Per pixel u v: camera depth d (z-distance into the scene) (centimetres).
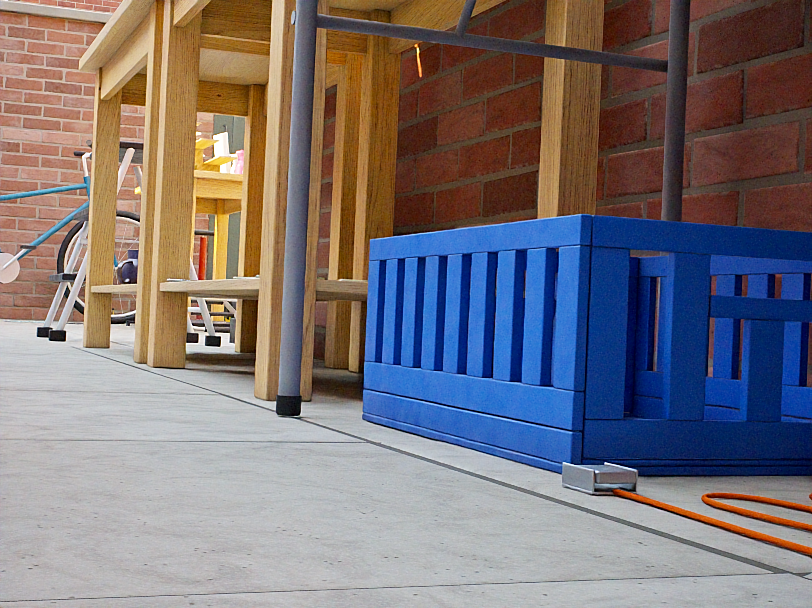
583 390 97.8
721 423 102.2
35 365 233.2
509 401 107.6
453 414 118.4
